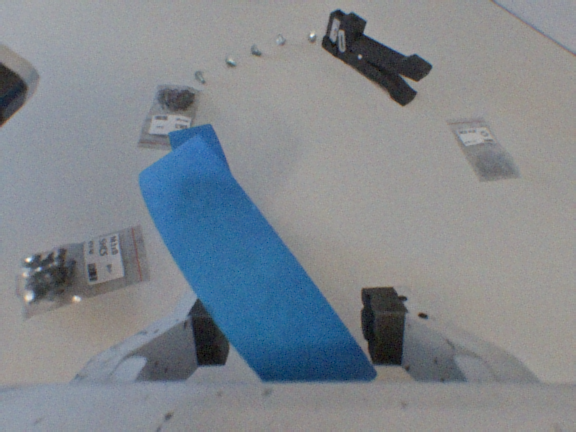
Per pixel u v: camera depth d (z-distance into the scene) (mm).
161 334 76
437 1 470
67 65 335
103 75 332
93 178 271
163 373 78
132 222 254
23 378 197
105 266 231
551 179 318
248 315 70
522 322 243
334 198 283
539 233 285
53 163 275
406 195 292
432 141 329
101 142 290
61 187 264
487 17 460
